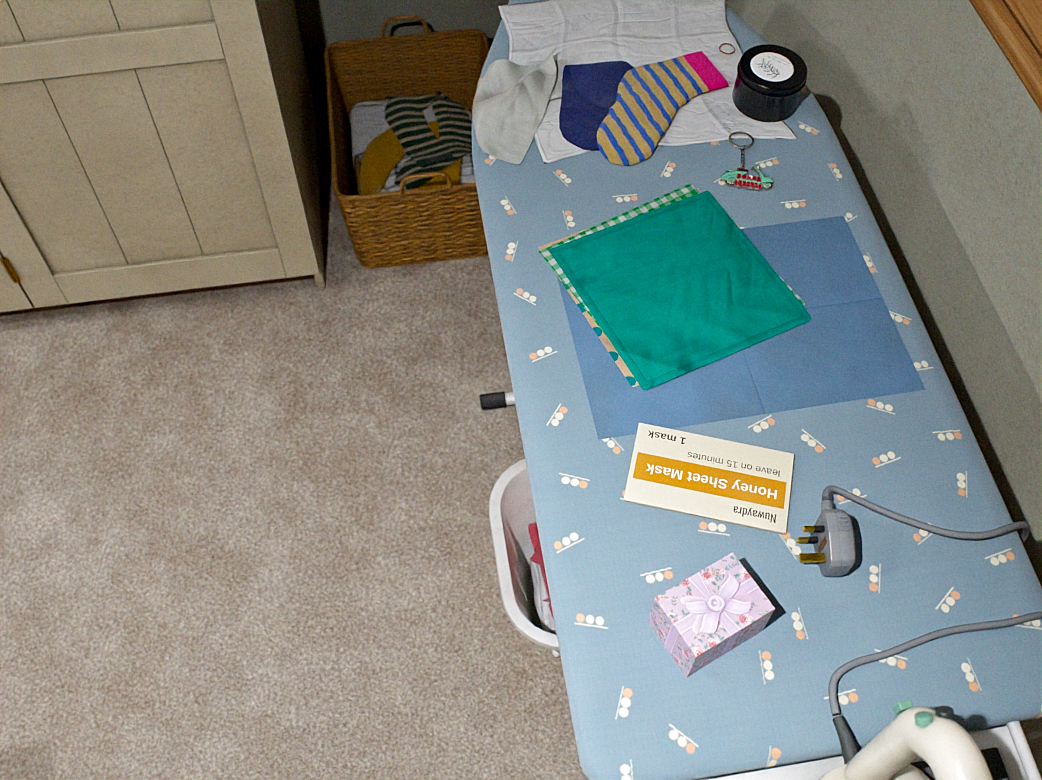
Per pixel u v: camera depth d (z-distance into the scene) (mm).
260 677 1758
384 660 1777
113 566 1869
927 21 1301
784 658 865
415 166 2217
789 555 917
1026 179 1135
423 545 1898
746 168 1185
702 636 820
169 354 2133
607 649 869
